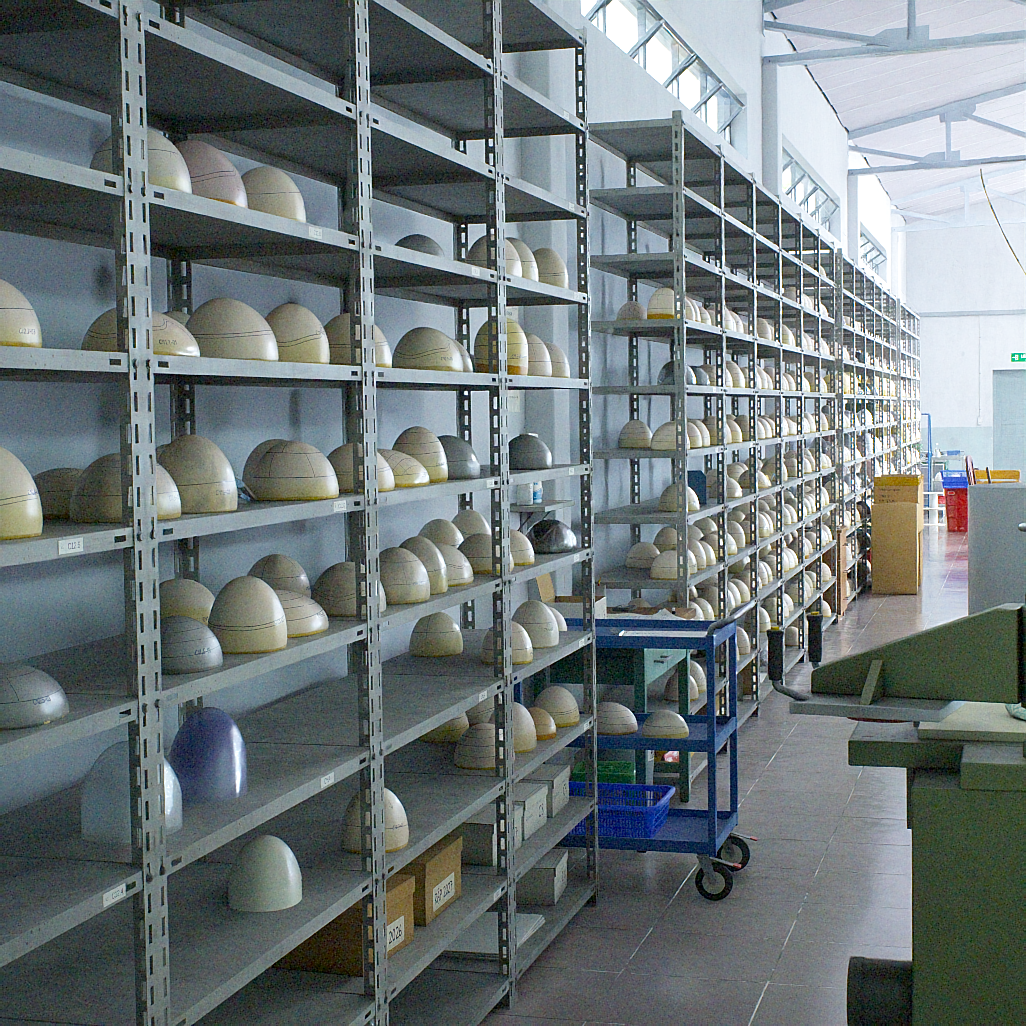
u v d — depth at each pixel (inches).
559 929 211.88
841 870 246.17
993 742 154.52
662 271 329.19
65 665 127.09
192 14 157.65
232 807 129.23
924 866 147.61
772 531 400.63
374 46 176.08
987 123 776.10
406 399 225.14
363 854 152.61
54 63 127.93
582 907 229.96
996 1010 146.64
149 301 112.46
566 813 221.26
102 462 116.94
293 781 138.08
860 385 642.67
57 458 143.77
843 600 536.12
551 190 276.06
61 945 132.59
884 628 513.68
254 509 129.20
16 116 137.99
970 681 148.11
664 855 256.10
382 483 155.28
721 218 325.93
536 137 275.87
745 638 361.72
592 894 228.11
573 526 308.59
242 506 133.82
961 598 590.09
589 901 231.47
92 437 149.18
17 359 97.88
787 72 590.10
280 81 132.61
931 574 675.64
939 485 1047.15
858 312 687.35
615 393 320.95
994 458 1182.58
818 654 161.76
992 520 327.70
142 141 116.32
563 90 283.19
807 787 300.35
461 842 183.77
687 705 289.32
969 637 147.95
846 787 299.81
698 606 317.38
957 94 760.92
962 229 1174.71
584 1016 188.52
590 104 321.18
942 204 1131.42
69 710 107.38
